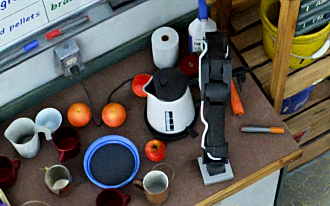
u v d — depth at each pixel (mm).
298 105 3069
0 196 2361
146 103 2607
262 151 2581
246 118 2622
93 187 2474
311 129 3518
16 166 2473
